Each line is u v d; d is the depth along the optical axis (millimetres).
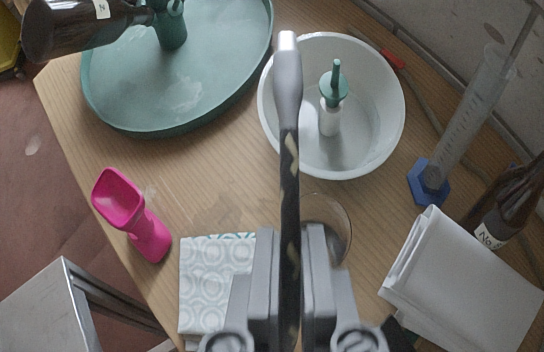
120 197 424
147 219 464
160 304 482
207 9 680
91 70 644
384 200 524
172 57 637
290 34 134
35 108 1783
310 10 672
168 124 583
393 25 663
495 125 582
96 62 651
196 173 554
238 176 549
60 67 666
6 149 1694
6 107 1817
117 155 574
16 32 1805
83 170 567
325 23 658
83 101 623
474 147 549
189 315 458
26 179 1609
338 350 70
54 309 457
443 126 566
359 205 523
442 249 391
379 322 460
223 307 465
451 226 388
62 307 458
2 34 1661
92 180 559
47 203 1550
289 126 109
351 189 533
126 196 423
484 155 543
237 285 100
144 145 578
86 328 468
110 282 1401
